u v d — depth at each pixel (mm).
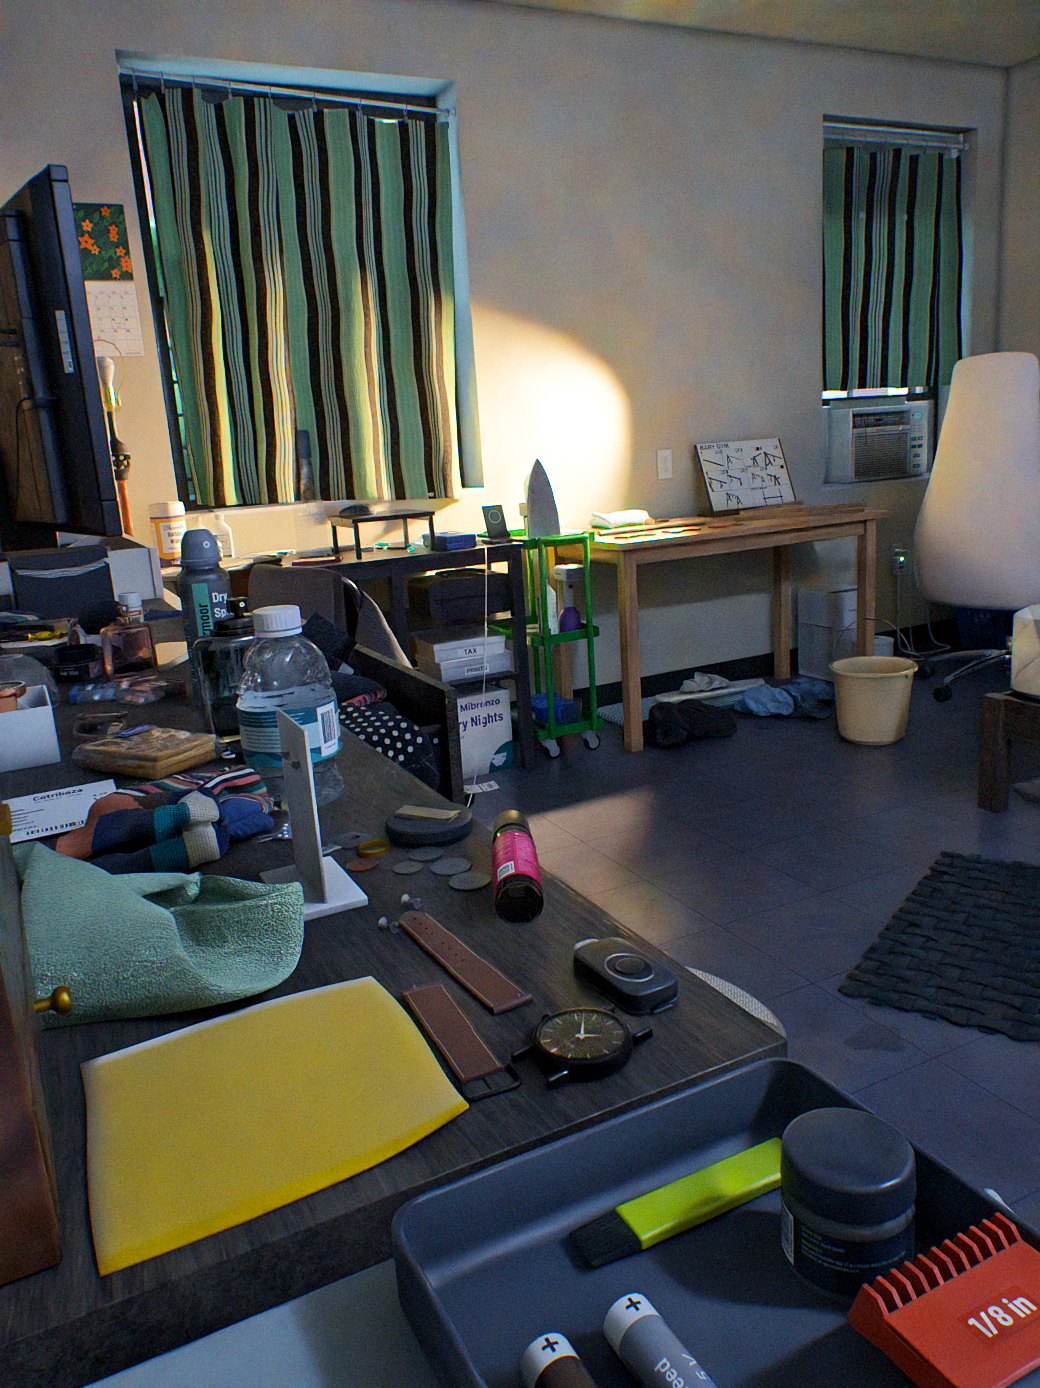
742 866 2661
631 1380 270
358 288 3530
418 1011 452
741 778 3320
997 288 4841
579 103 3763
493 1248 314
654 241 3999
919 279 4714
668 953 2247
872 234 4573
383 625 2756
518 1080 400
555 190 3782
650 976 452
